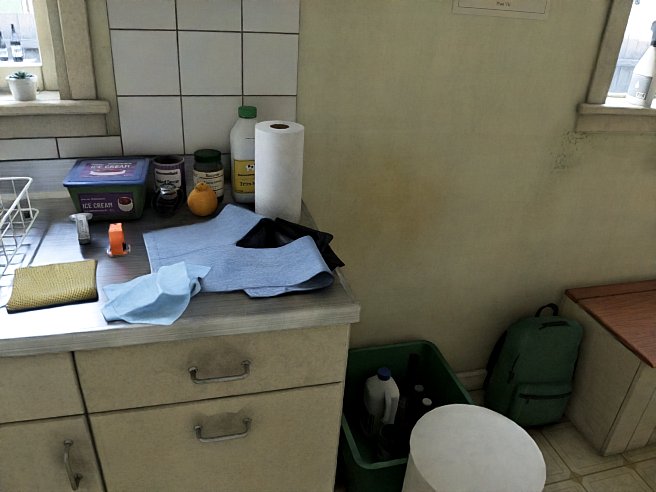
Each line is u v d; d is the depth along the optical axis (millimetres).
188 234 1128
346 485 1573
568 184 1696
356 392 1820
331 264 1040
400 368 1827
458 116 1479
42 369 840
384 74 1367
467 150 1539
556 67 1483
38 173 1248
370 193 1525
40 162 1238
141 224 1165
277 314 882
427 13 1318
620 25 1452
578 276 1913
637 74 1589
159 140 1292
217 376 938
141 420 943
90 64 1164
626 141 1674
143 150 1294
